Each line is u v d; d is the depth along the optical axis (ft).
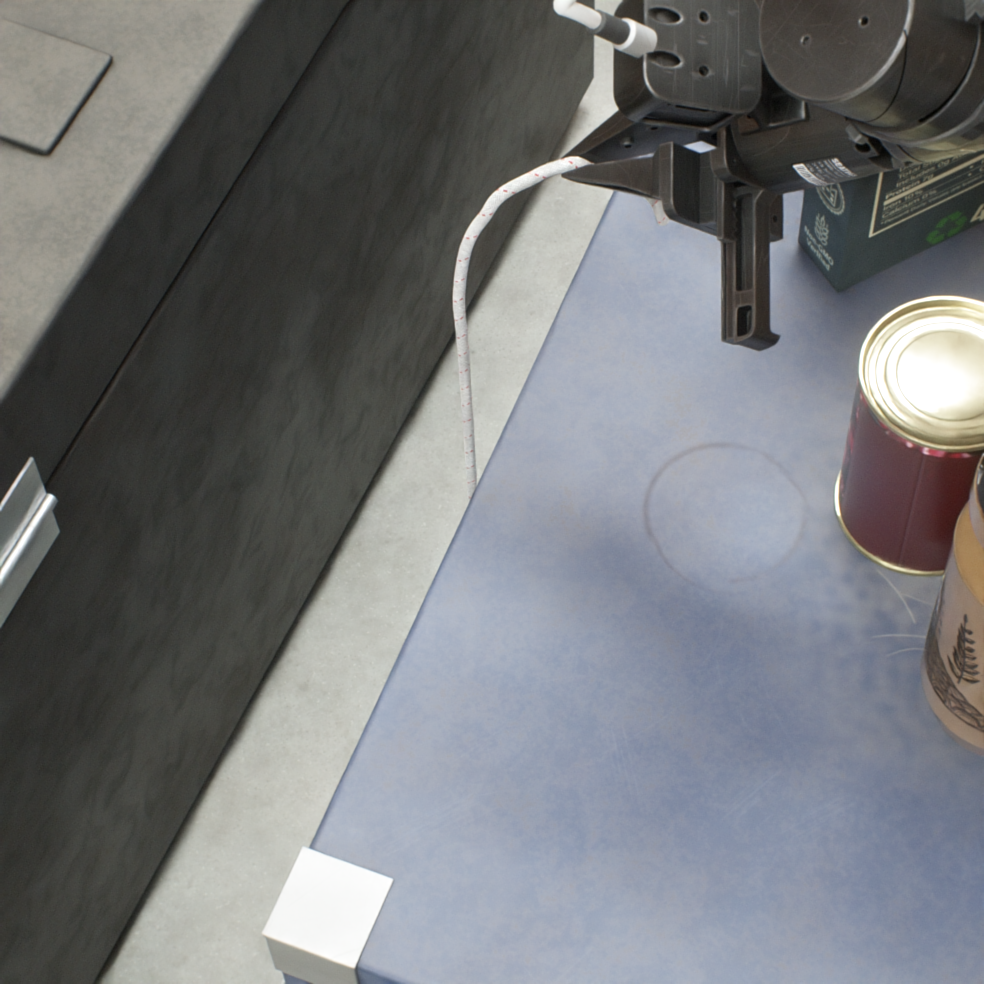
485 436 6.146
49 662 4.454
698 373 3.798
